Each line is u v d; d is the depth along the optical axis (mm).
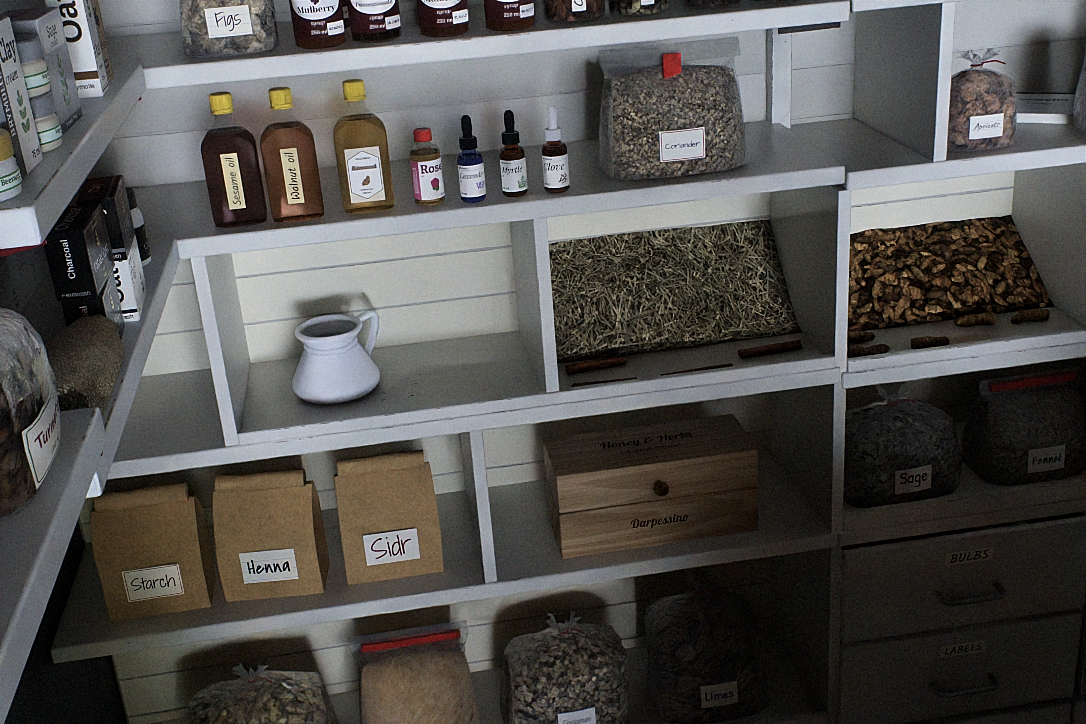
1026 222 2028
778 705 2111
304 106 1833
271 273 1922
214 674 2171
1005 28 1952
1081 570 1984
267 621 1814
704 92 1669
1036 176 1981
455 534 1981
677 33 1585
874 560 1917
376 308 1968
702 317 1917
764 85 1927
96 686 2023
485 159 1850
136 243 1360
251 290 1925
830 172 1687
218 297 1689
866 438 1935
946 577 1949
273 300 1936
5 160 945
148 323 1311
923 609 1966
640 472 1860
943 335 1904
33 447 826
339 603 1829
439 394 1812
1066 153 1729
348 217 1627
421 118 1866
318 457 2047
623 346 1886
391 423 1727
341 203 1689
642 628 2272
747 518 1919
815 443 1930
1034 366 2190
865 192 2019
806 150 1770
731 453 1871
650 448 1901
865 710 2025
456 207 1635
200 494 2040
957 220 2062
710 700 2049
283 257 1913
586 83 1884
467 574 1875
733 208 1995
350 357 1801
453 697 1996
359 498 1836
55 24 1161
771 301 1953
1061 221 1926
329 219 1625
